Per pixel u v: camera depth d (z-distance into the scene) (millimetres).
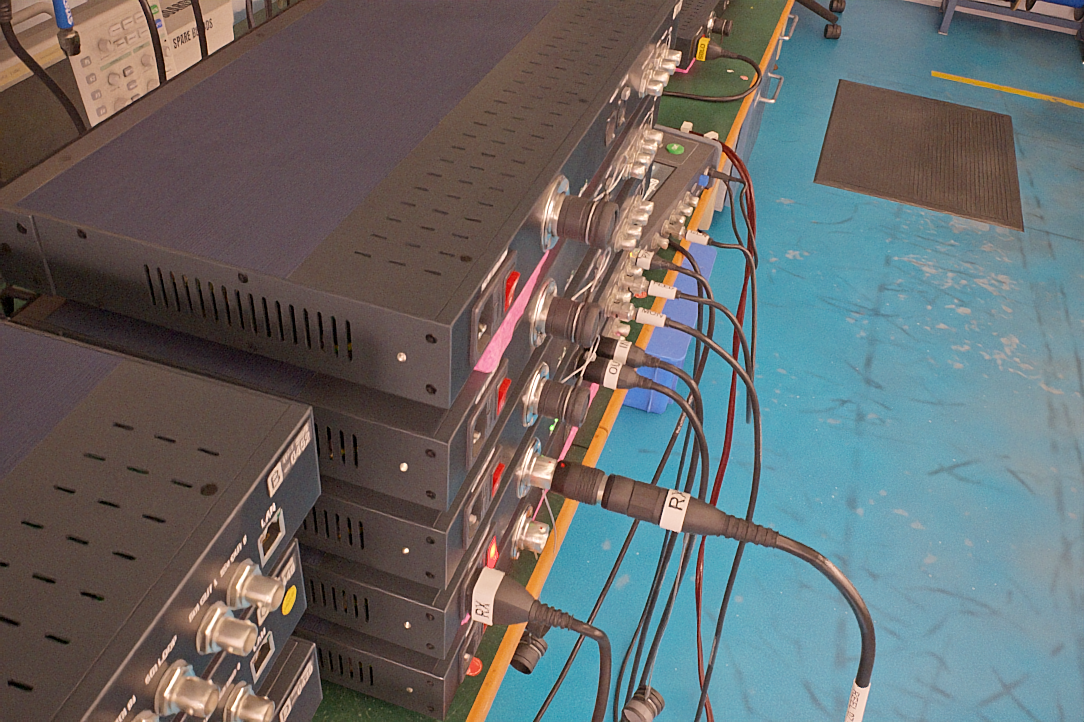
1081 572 1604
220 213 423
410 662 533
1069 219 2556
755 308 948
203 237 407
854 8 3749
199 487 297
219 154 463
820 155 2727
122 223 411
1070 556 1630
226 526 287
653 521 577
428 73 552
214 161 458
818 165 2677
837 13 3686
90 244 412
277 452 311
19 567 268
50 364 335
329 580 505
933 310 2173
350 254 405
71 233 412
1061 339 2124
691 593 1518
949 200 2575
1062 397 1965
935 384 1967
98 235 407
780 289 2192
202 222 416
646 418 1825
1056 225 2525
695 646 1442
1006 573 1592
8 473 295
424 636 508
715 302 768
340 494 464
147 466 302
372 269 398
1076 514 1708
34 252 424
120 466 301
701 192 1084
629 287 774
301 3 625
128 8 962
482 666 600
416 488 435
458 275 399
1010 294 2249
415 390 400
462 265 405
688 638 1452
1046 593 1564
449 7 637
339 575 501
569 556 1558
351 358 419
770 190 2548
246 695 342
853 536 1633
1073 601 1555
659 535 1605
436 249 413
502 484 559
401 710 573
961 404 1924
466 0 649
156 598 264
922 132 2896
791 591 1534
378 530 466
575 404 546
